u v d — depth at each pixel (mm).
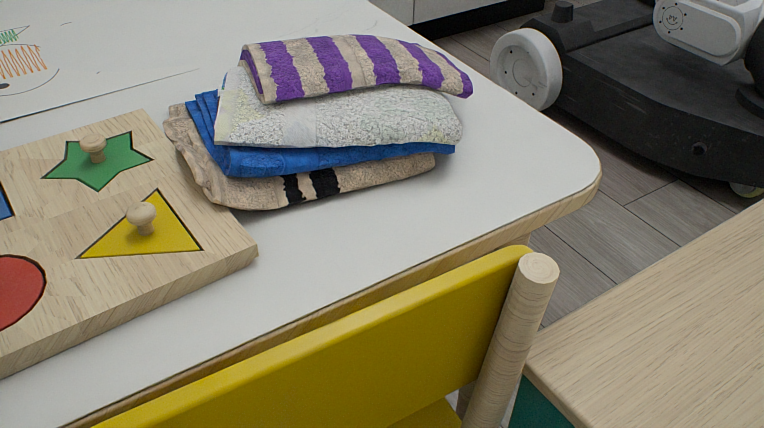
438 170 482
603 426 462
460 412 725
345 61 482
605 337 525
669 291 566
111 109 543
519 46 1465
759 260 599
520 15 1986
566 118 1525
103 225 404
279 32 666
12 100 550
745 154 1202
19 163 454
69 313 348
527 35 1416
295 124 443
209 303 376
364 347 344
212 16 695
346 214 441
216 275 387
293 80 462
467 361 435
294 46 502
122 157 462
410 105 465
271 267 400
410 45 534
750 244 616
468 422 482
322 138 440
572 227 1219
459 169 483
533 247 1174
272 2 728
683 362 507
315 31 670
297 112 456
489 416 459
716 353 514
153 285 365
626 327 534
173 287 371
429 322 366
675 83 1317
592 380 493
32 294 358
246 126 437
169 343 353
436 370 417
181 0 729
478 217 440
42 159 458
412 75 485
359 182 455
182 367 341
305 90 460
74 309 350
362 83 473
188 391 299
